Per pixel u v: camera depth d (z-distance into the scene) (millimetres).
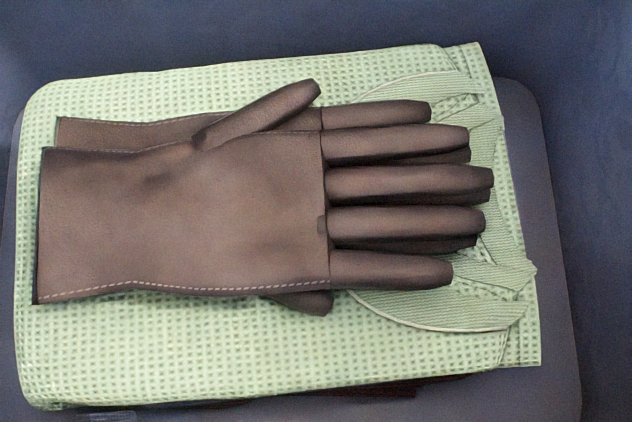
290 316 402
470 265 416
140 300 404
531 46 511
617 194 421
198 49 504
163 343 393
